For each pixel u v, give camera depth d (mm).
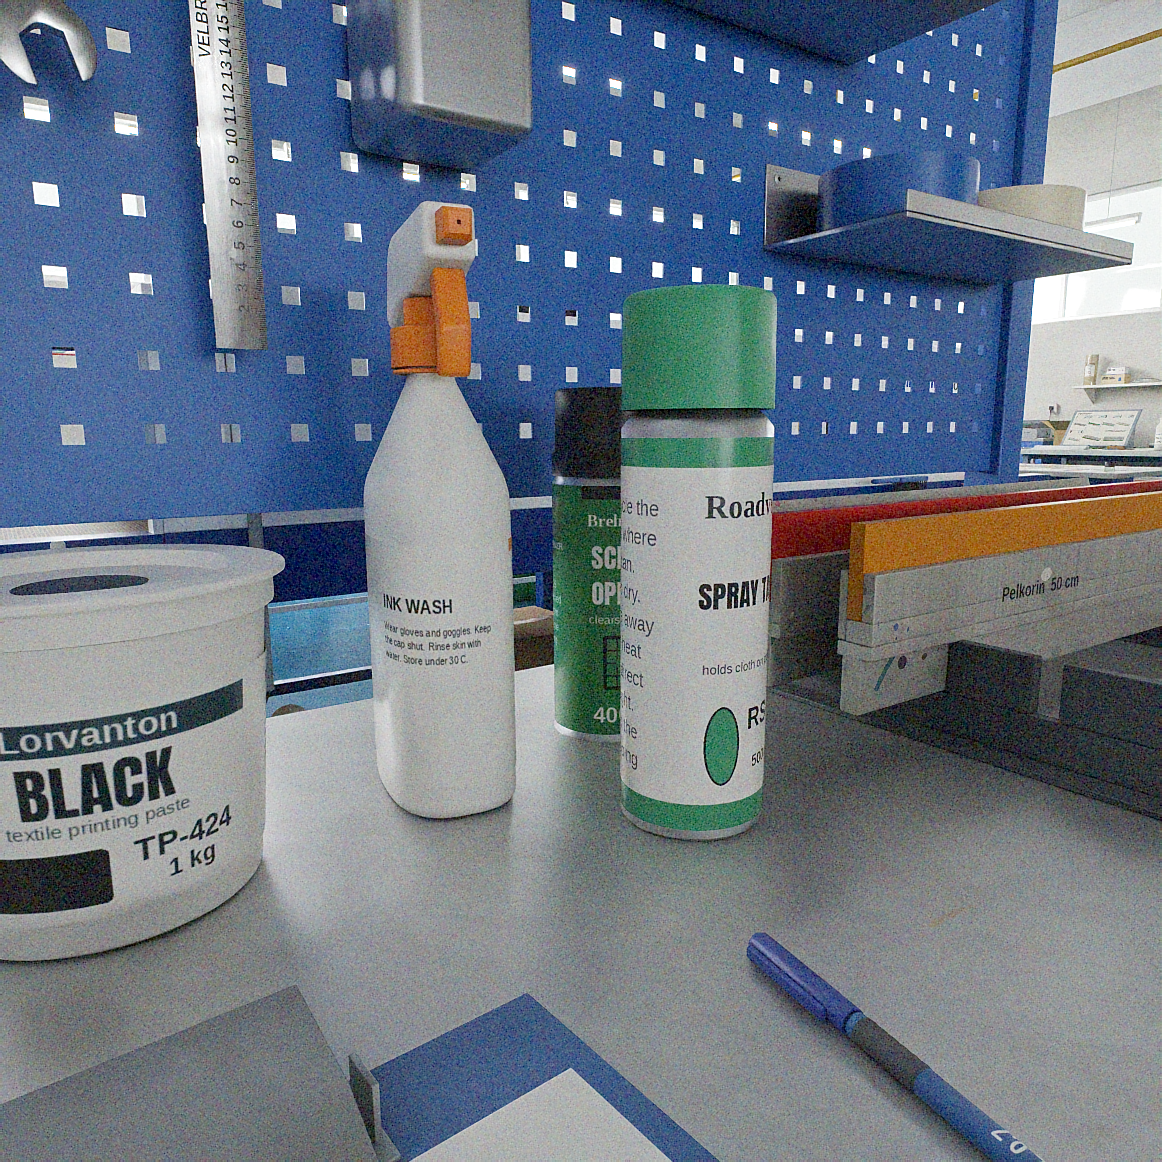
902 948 294
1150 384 7732
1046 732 441
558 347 585
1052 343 8635
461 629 376
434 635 373
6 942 287
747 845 367
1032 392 8851
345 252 496
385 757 409
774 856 358
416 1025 258
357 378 510
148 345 446
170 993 273
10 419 418
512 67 450
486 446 387
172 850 299
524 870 348
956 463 865
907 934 302
